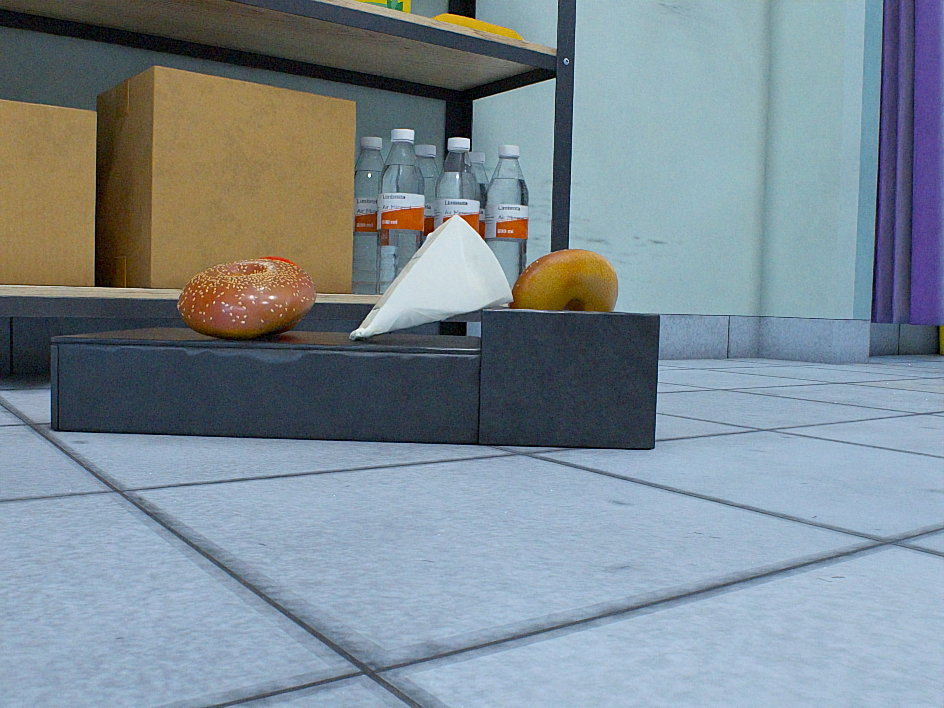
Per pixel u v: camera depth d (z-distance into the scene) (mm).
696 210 2006
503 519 488
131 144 1102
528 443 734
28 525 442
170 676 273
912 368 1917
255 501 512
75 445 675
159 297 1047
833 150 1988
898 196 2064
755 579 389
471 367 732
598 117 1820
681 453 723
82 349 733
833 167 1989
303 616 329
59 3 1157
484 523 478
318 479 580
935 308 2059
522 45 1327
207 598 346
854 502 552
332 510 497
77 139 1010
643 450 733
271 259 865
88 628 310
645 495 559
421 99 1580
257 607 338
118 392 735
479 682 277
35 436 710
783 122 2093
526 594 363
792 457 716
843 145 1977
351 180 1223
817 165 2022
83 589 350
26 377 1178
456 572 390
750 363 1930
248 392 734
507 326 728
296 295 758
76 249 1017
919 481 625
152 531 440
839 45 1970
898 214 2068
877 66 2039
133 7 1172
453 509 508
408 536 447
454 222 784
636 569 401
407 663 290
